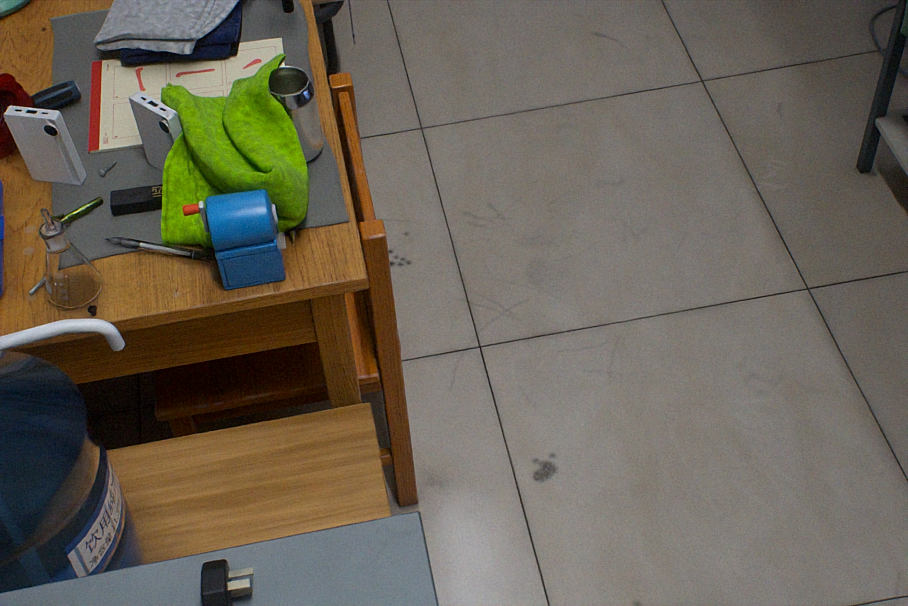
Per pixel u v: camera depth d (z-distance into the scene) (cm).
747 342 229.1
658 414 219.9
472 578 201.4
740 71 278.1
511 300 238.8
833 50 280.7
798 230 246.3
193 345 160.2
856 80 273.8
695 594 197.5
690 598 197.1
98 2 191.4
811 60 279.0
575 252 245.9
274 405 186.9
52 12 190.3
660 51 284.3
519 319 235.6
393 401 190.0
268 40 182.0
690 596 197.3
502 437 218.6
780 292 236.3
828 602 195.6
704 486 210.0
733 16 290.8
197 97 163.6
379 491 153.5
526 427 219.6
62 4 191.5
